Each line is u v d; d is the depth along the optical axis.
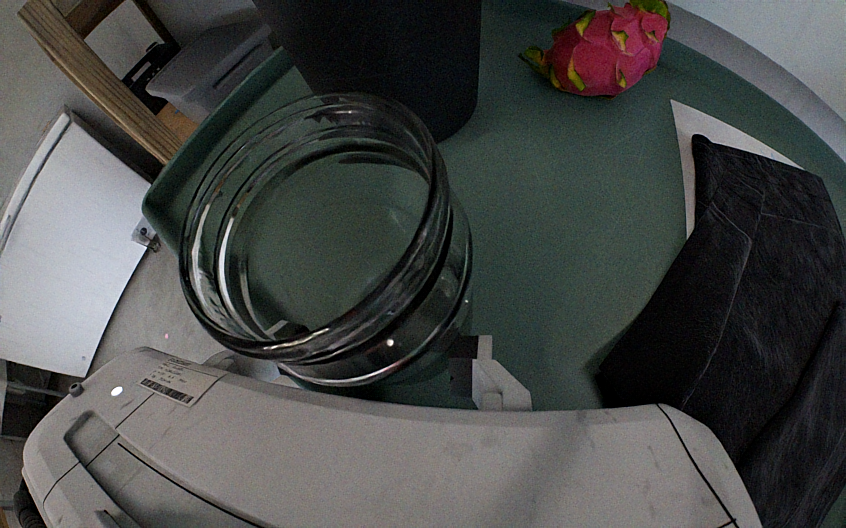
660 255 0.168
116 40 1.026
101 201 1.019
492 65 0.262
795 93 0.150
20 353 0.715
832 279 0.112
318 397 0.073
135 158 1.561
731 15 0.156
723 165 0.173
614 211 0.186
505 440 0.055
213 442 0.056
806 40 0.094
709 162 0.169
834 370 0.086
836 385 0.081
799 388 0.094
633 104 0.218
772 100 0.159
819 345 0.100
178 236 0.234
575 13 0.254
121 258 1.228
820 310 0.111
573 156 0.207
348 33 0.131
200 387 0.074
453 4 0.131
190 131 0.634
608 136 0.209
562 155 0.209
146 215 0.239
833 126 0.122
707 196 0.162
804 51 0.105
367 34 0.133
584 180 0.199
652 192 0.185
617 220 0.183
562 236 0.187
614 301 0.165
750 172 0.168
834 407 0.075
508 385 0.081
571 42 0.184
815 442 0.074
